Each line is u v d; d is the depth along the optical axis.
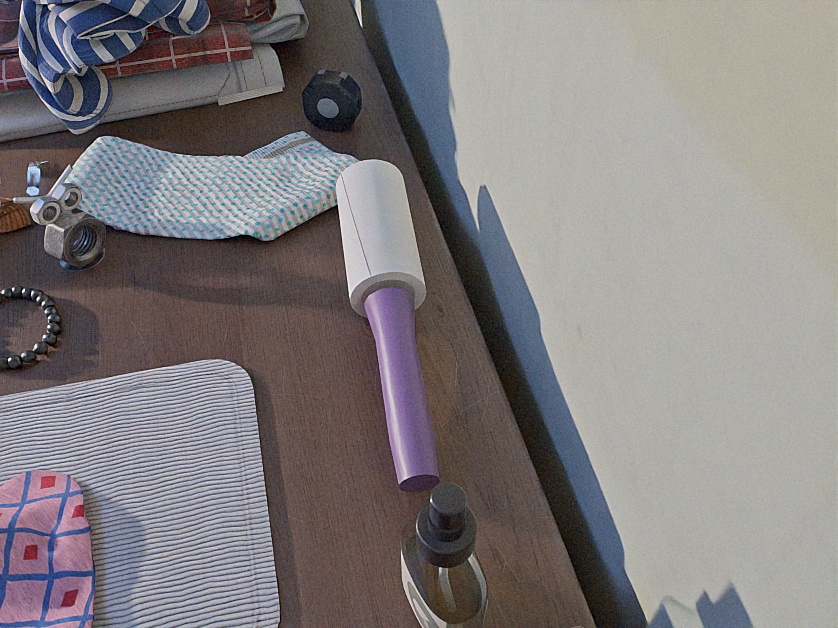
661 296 0.298
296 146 0.606
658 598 0.350
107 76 0.609
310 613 0.362
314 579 0.374
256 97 0.666
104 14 0.549
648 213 0.296
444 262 0.526
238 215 0.543
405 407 0.409
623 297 0.332
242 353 0.470
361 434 0.431
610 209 0.330
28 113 0.618
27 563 0.368
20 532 0.373
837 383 0.206
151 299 0.501
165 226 0.543
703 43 0.240
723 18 0.227
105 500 0.399
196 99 0.651
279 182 0.566
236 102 0.660
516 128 0.433
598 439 0.391
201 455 0.418
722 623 0.293
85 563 0.369
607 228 0.336
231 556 0.379
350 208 0.492
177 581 0.370
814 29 0.191
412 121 0.726
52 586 0.364
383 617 0.361
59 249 0.496
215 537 0.385
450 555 0.298
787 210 0.214
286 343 0.476
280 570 0.377
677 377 0.296
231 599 0.364
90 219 0.505
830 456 0.214
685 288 0.278
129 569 0.374
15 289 0.496
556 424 0.455
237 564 0.376
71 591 0.363
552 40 0.359
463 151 0.558
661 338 0.304
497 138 0.471
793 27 0.198
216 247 0.535
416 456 0.393
